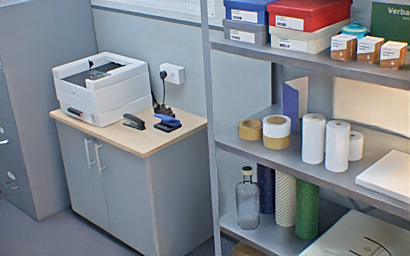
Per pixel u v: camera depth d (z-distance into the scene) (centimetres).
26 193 324.5
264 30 179.6
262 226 221.6
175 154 262.8
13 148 314.4
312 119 181.5
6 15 278.9
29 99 301.1
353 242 204.9
